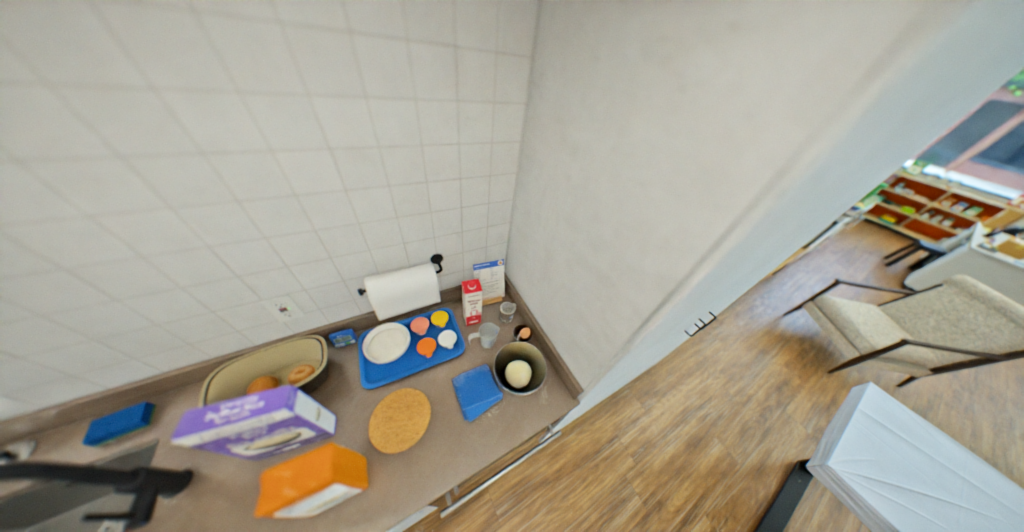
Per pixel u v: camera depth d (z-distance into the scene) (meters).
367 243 0.793
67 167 0.428
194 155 0.489
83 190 0.452
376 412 0.810
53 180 0.430
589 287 0.712
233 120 0.484
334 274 0.809
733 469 1.628
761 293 2.986
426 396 0.873
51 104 0.383
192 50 0.411
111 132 0.426
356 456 0.654
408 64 0.553
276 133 0.525
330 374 0.881
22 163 0.405
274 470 0.518
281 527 0.618
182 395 0.779
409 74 0.566
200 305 0.676
